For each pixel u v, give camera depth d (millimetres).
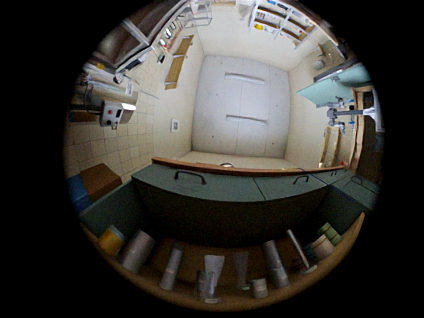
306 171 400
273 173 396
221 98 2592
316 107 1351
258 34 942
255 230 272
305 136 1915
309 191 232
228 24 752
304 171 400
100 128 228
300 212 261
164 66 794
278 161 2629
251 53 1827
